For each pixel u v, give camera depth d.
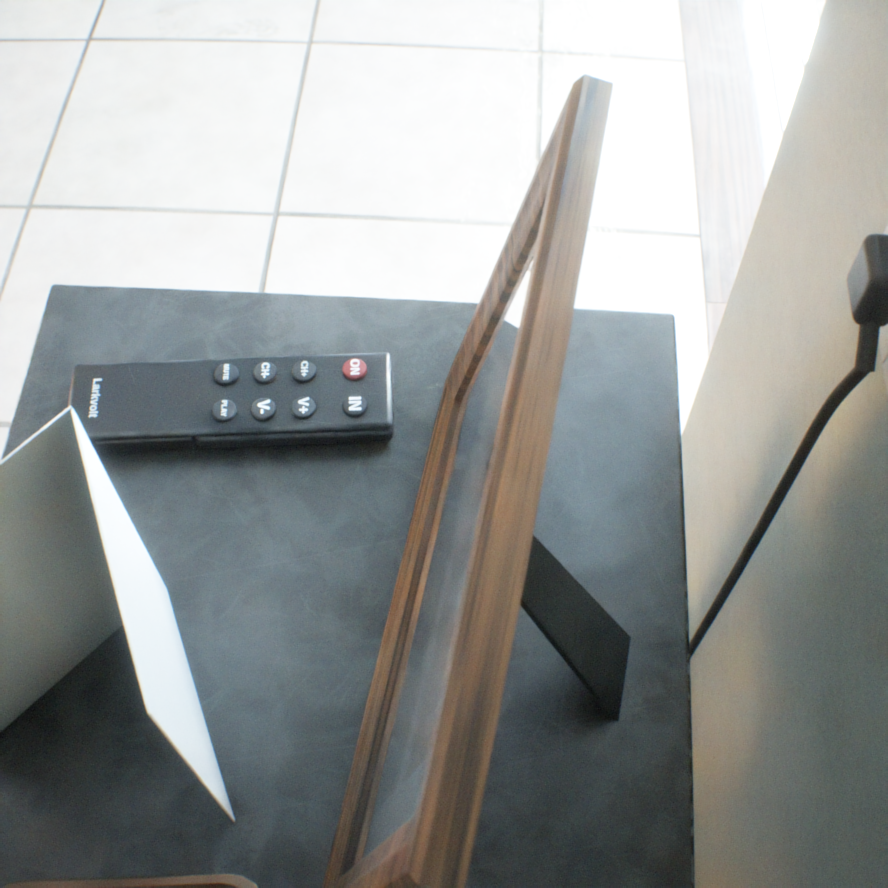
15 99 1.465
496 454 0.356
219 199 1.373
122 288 0.680
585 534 0.601
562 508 0.609
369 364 0.631
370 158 1.407
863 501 0.516
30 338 1.269
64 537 0.484
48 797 0.528
